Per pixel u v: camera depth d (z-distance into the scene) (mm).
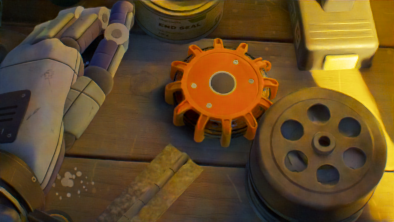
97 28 548
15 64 520
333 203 622
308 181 630
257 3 825
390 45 810
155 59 777
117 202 686
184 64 740
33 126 479
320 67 775
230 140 733
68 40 523
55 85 499
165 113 744
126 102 747
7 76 516
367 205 706
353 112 670
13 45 679
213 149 727
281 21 815
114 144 721
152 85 760
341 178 634
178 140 729
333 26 761
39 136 476
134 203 687
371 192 634
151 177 703
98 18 552
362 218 698
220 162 720
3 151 465
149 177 703
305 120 662
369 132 660
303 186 627
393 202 709
